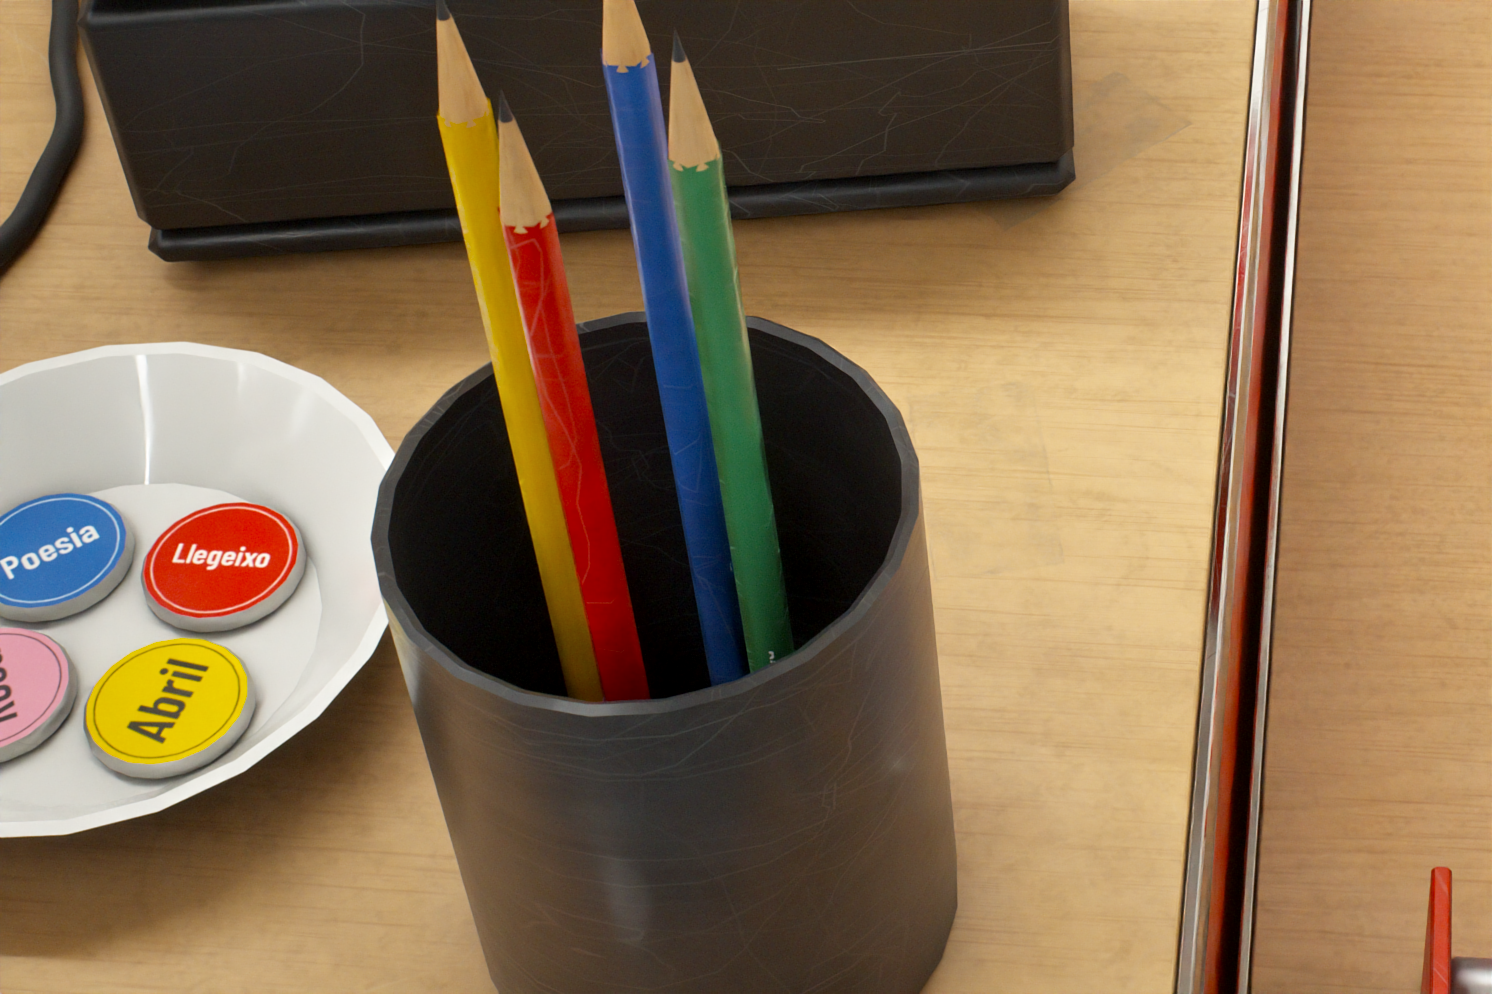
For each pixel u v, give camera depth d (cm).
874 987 48.4
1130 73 66.9
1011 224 63.5
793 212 62.8
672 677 53.1
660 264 43.2
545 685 51.4
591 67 59.8
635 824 43.5
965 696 54.5
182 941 51.1
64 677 54.3
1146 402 59.7
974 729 54.0
